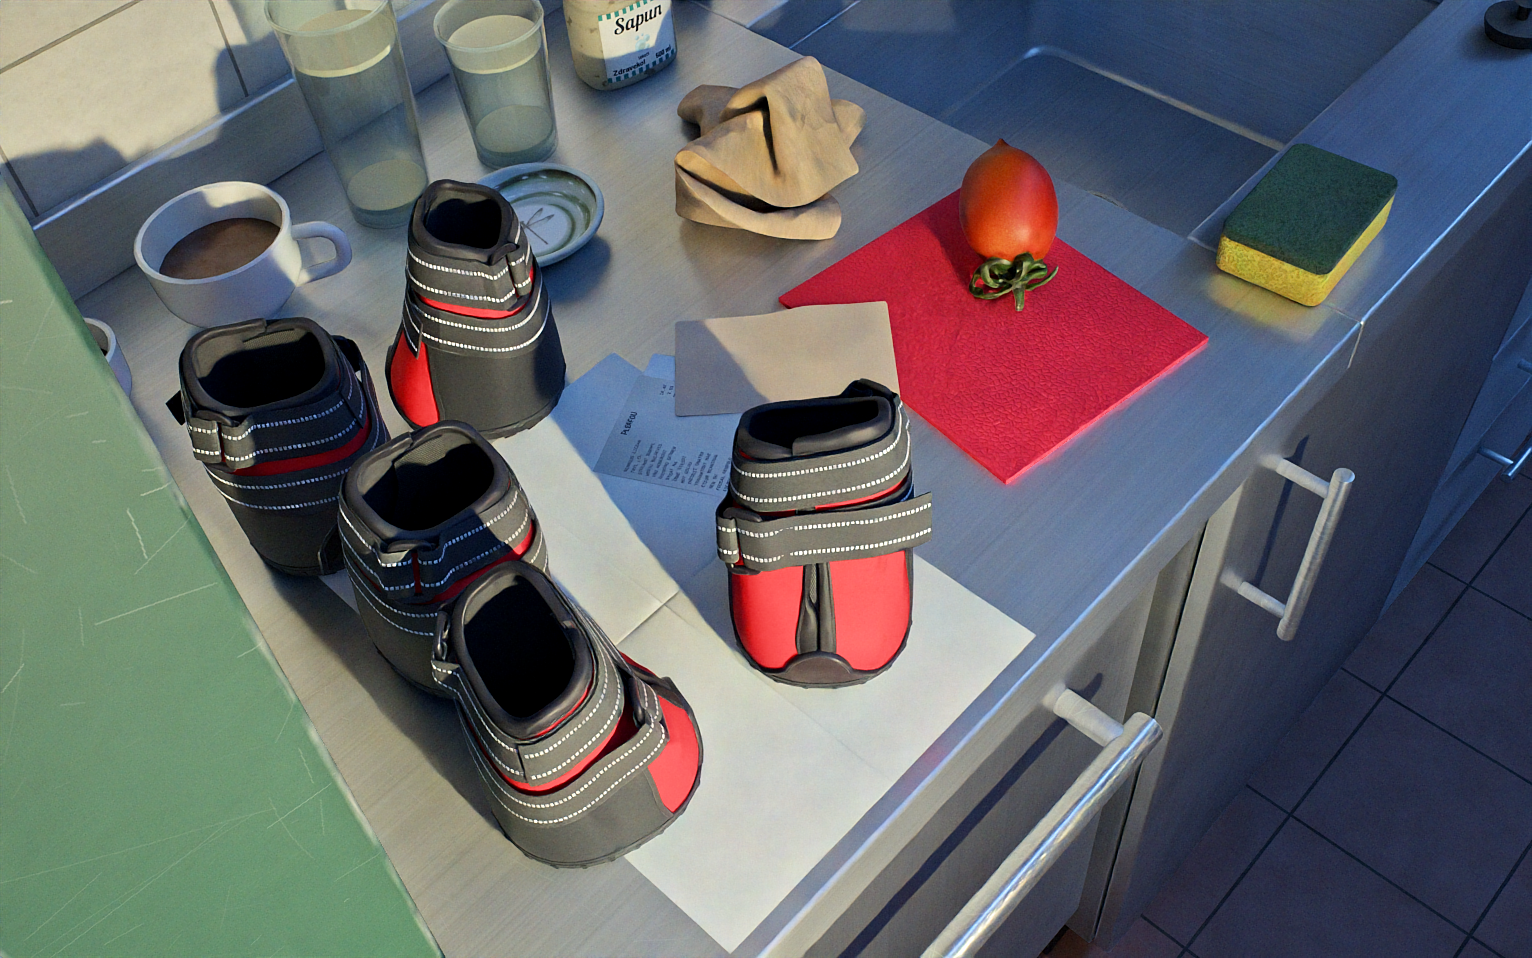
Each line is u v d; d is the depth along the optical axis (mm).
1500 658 1689
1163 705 1077
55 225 879
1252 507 911
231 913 319
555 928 626
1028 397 797
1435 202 877
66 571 240
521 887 640
